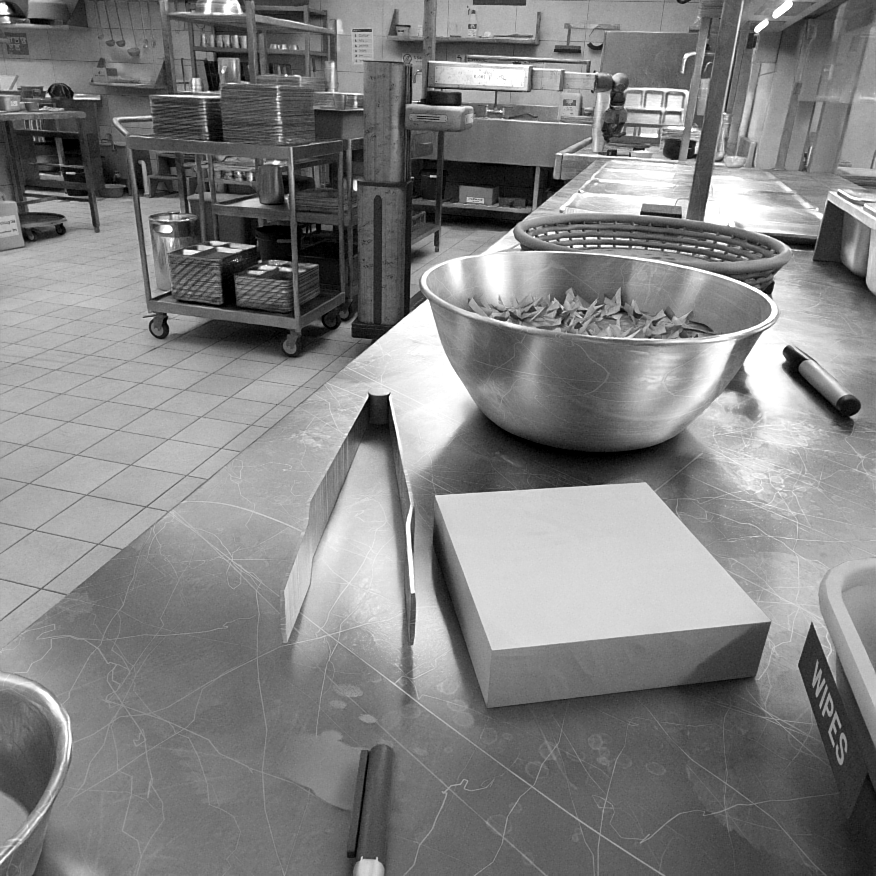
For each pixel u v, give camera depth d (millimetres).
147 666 299
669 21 6017
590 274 616
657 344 404
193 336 3506
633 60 4417
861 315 842
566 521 358
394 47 6668
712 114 1173
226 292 3365
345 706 284
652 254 823
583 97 6408
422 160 6790
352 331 3262
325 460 468
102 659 301
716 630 292
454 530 347
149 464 2340
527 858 231
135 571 356
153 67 7356
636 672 293
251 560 367
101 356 3210
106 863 224
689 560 332
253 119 2976
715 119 1175
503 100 6593
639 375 423
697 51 2490
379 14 6594
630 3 6041
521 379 444
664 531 353
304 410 537
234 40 6670
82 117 5323
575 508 369
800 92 2363
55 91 7357
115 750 261
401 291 3214
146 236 5616
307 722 276
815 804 253
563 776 259
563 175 2885
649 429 464
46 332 3473
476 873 226
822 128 2515
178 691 287
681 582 317
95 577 350
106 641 311
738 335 421
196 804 243
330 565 366
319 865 226
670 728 280
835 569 293
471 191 6461
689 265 631
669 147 2990
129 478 2254
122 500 2137
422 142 4753
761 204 1679
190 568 359
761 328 435
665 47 4346
